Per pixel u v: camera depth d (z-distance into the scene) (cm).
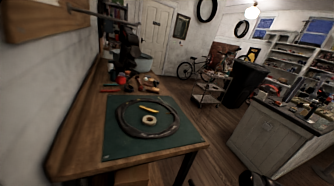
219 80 576.9
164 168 136.1
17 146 24.2
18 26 21.3
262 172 147.2
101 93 79.7
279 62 412.1
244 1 417.0
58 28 38.1
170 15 354.0
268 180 88.9
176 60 432.5
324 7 298.3
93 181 92.2
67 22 45.5
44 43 33.9
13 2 19.1
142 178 73.8
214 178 139.3
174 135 60.3
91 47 106.1
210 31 426.1
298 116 125.7
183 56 435.1
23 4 22.0
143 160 46.8
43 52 33.5
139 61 126.2
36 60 30.5
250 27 501.8
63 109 47.7
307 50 350.3
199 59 467.1
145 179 73.7
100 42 157.3
